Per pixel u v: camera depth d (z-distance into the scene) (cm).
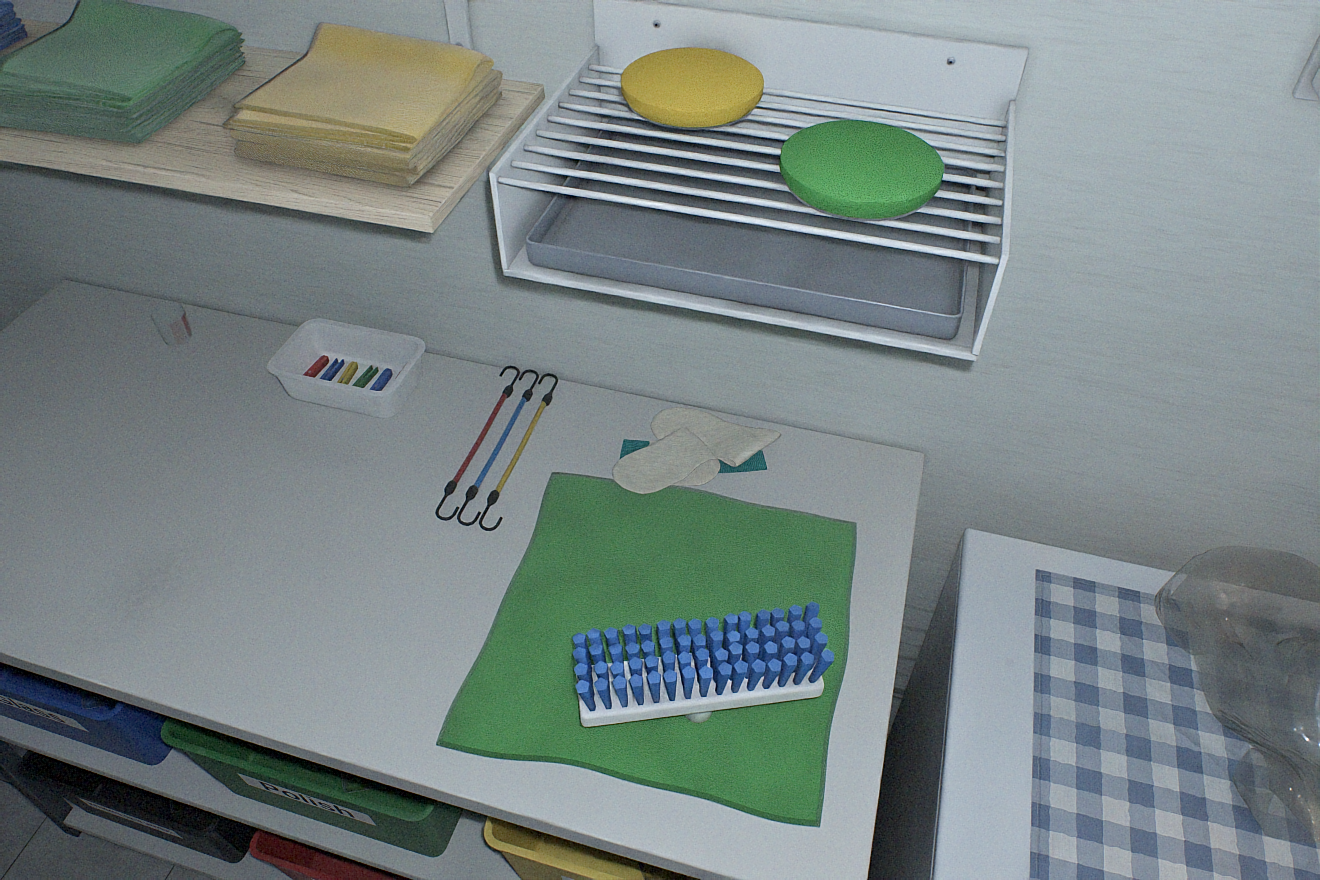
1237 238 97.2
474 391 137.7
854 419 129.3
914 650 161.2
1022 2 87.8
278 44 113.9
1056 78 91.6
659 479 124.8
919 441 128.7
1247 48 84.9
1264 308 101.6
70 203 144.0
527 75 107.6
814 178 78.5
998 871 95.0
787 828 93.1
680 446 128.7
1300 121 87.8
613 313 128.5
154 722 137.7
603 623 109.6
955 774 102.3
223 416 133.8
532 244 87.9
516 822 95.8
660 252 91.2
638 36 99.5
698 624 95.0
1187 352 107.9
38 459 127.7
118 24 104.8
